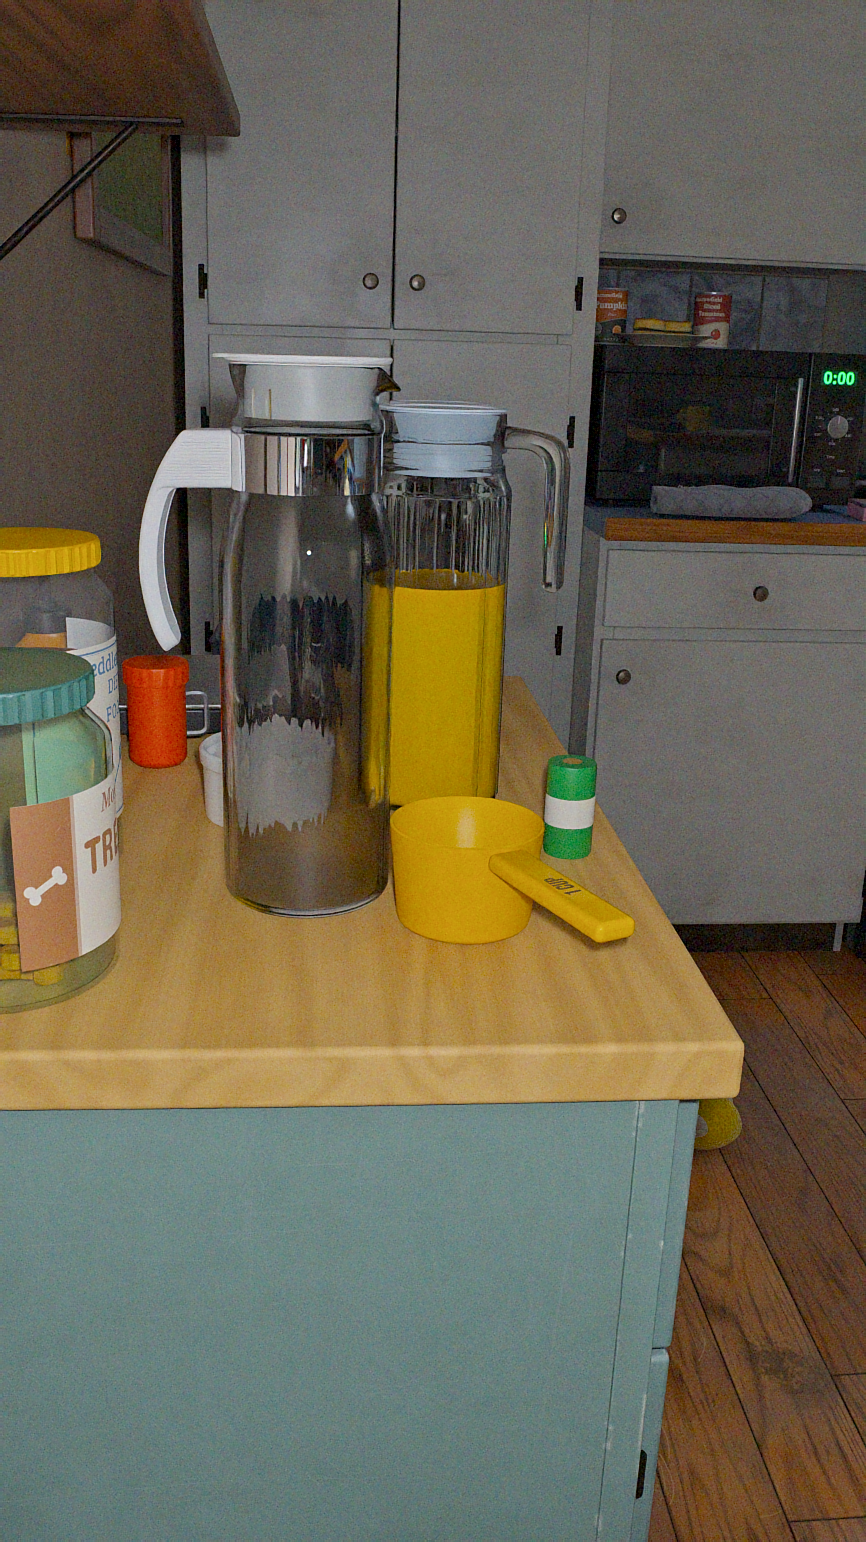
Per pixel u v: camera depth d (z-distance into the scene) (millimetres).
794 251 2535
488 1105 598
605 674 2452
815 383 2457
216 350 2372
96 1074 568
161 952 660
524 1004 620
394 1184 607
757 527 2364
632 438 2472
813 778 2551
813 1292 1751
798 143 2474
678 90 2429
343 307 2366
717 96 2437
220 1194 601
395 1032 591
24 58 787
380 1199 609
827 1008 2532
